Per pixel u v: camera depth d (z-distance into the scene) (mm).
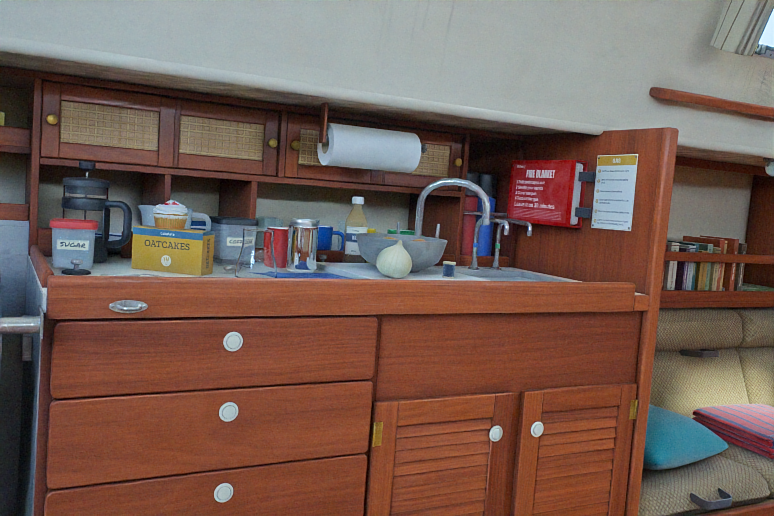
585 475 1657
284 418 1291
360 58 1491
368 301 1342
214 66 1368
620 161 1775
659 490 1841
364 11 1465
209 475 1239
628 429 1696
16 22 1210
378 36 1494
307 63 1445
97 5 1254
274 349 1268
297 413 1302
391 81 1537
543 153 2025
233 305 1224
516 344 1538
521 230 2100
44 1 1219
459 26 1568
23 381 1542
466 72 1610
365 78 1509
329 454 1341
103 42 1275
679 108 1924
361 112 1822
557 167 1909
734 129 2039
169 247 1438
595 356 1646
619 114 1840
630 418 1694
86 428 1139
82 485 1147
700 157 2453
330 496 1352
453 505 1495
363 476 1380
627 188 1753
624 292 1641
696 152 2269
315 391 1313
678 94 1837
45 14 1225
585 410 1636
